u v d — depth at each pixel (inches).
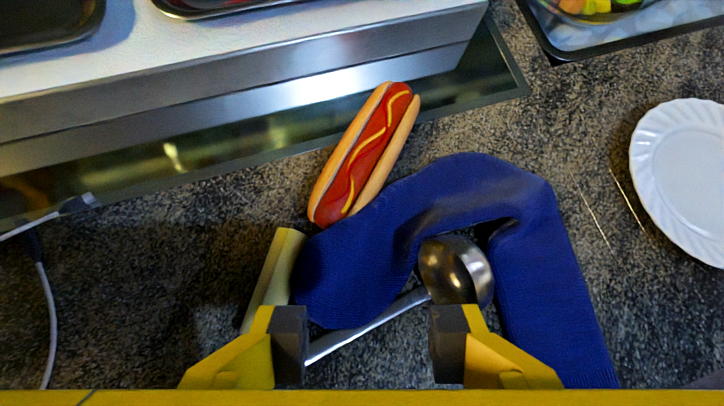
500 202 13.52
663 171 16.29
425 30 16.08
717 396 3.53
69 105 13.42
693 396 3.53
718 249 15.11
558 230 14.92
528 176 15.23
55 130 14.27
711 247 15.05
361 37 15.21
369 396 3.57
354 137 14.20
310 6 14.84
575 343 13.65
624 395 3.54
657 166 16.32
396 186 14.50
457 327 5.00
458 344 4.96
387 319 13.33
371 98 14.99
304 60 15.32
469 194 14.69
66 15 13.54
